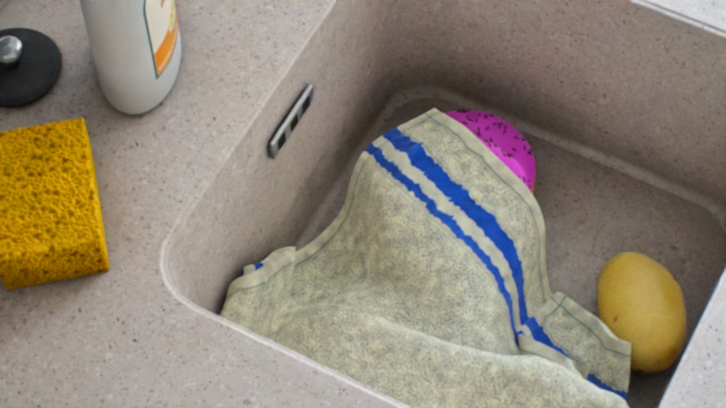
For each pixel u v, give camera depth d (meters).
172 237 1.097
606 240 1.290
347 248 1.273
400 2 1.291
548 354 1.206
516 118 1.347
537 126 1.342
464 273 1.201
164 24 1.107
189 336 1.058
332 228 1.290
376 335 1.166
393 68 1.338
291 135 1.212
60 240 1.055
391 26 1.303
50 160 1.087
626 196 1.311
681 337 1.205
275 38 1.181
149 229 1.100
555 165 1.327
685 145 1.276
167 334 1.059
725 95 1.218
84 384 1.041
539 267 1.248
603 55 1.249
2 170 1.084
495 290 1.205
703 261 1.279
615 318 1.211
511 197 1.226
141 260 1.087
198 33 1.185
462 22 1.298
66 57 1.175
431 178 1.234
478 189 1.230
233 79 1.163
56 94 1.159
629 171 1.322
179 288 1.119
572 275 1.274
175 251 1.105
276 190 1.222
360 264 1.255
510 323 1.214
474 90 1.349
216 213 1.144
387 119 1.353
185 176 1.121
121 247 1.093
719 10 1.188
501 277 1.210
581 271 1.276
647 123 1.279
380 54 1.311
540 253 1.245
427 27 1.316
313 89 1.219
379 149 1.265
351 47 1.255
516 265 1.220
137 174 1.123
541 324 1.237
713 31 1.180
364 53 1.282
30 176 1.081
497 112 1.352
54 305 1.071
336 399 1.033
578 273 1.275
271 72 1.165
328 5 1.197
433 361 1.146
